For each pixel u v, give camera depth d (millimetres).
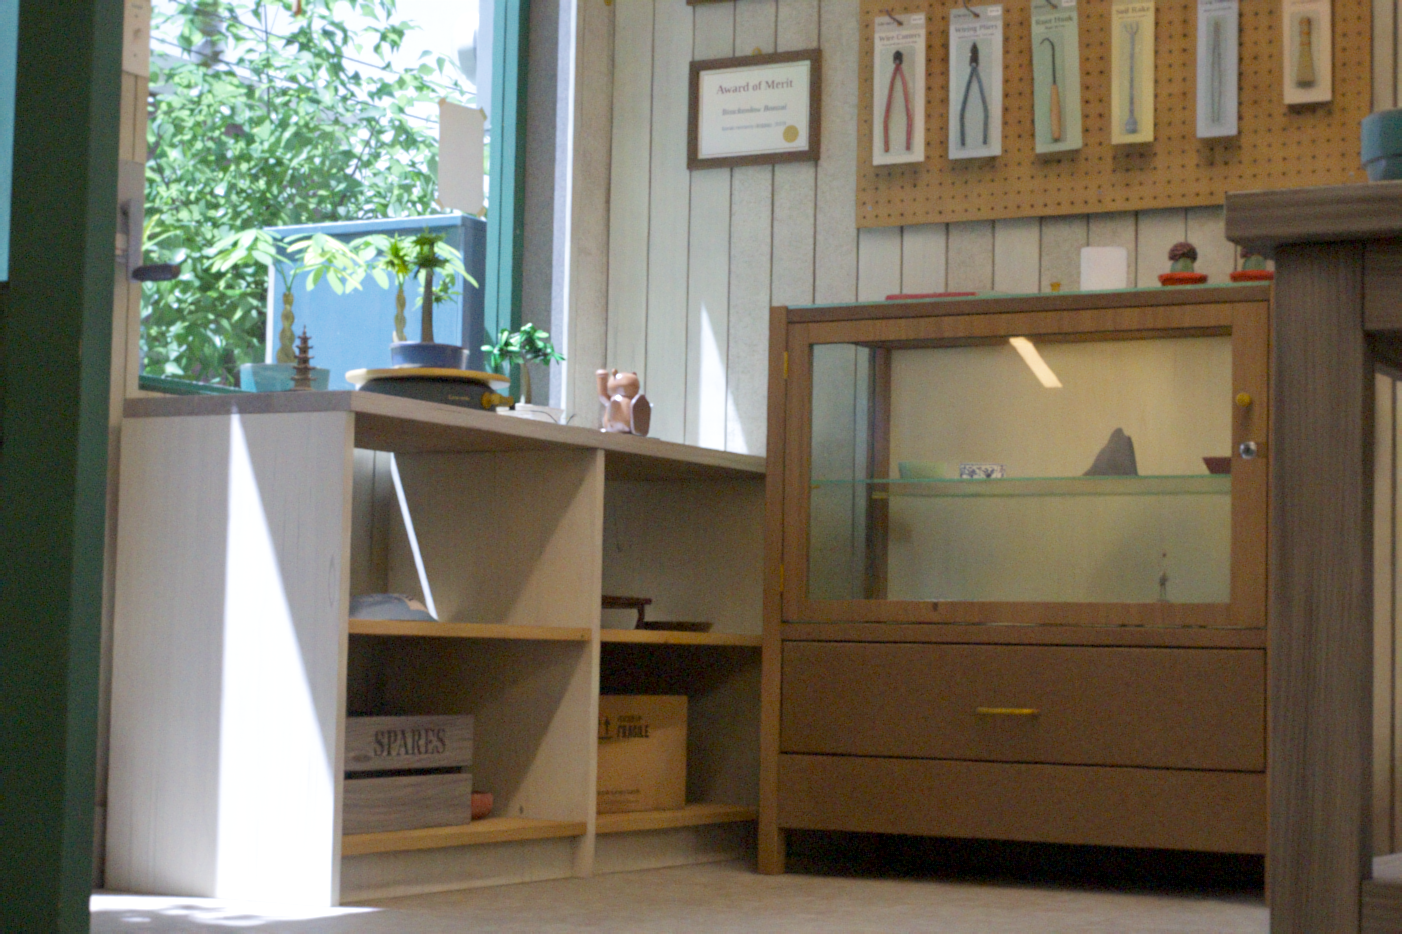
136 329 4047
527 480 4417
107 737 3979
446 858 4019
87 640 2517
